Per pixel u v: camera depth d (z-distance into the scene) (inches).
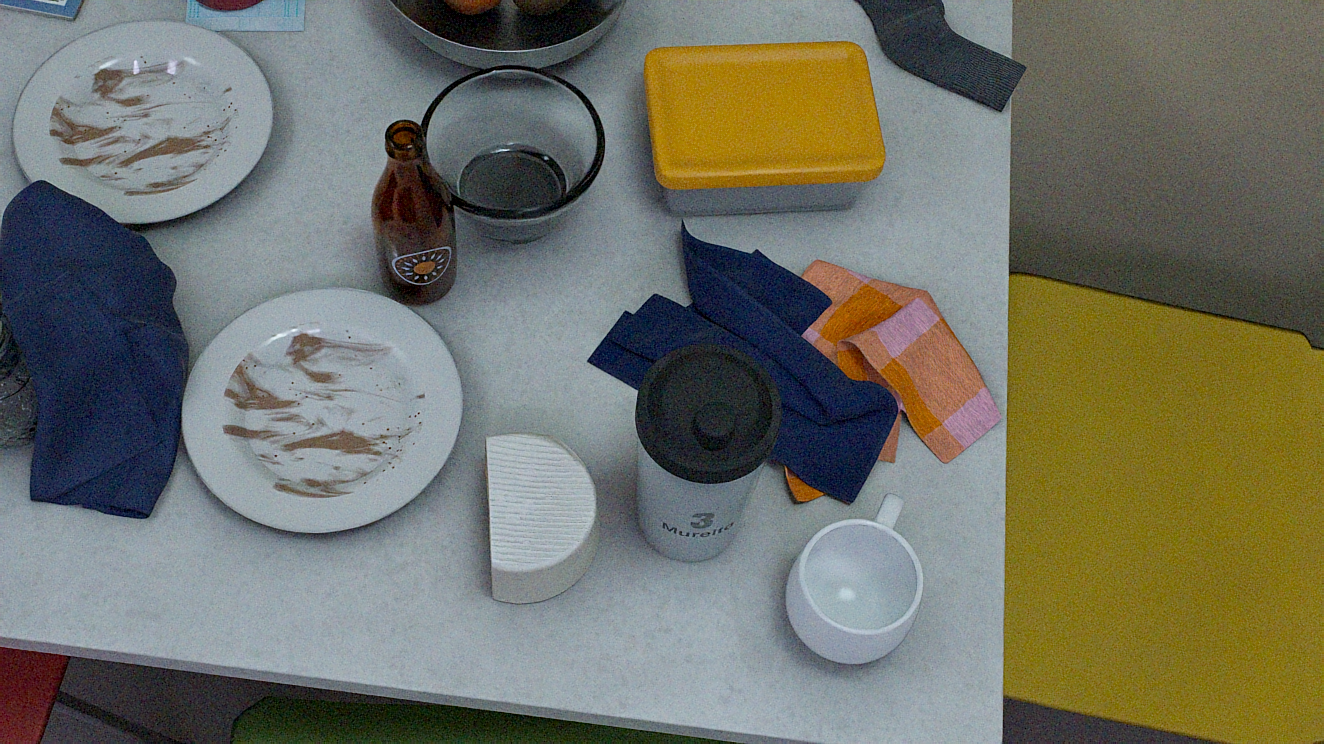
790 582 44.41
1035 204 73.86
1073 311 64.95
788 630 46.30
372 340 49.24
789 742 45.11
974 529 48.14
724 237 52.38
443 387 48.43
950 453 49.21
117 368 47.12
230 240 51.16
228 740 73.16
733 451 41.26
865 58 52.57
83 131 52.49
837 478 48.41
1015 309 64.84
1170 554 60.83
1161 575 60.37
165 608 45.45
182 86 53.57
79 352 46.19
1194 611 59.78
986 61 56.09
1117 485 61.99
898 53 55.78
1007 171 54.32
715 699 45.23
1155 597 59.90
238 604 45.64
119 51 53.50
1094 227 74.85
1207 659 58.86
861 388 48.88
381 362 49.25
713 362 42.11
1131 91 66.68
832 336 50.50
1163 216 73.58
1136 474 62.28
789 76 52.22
